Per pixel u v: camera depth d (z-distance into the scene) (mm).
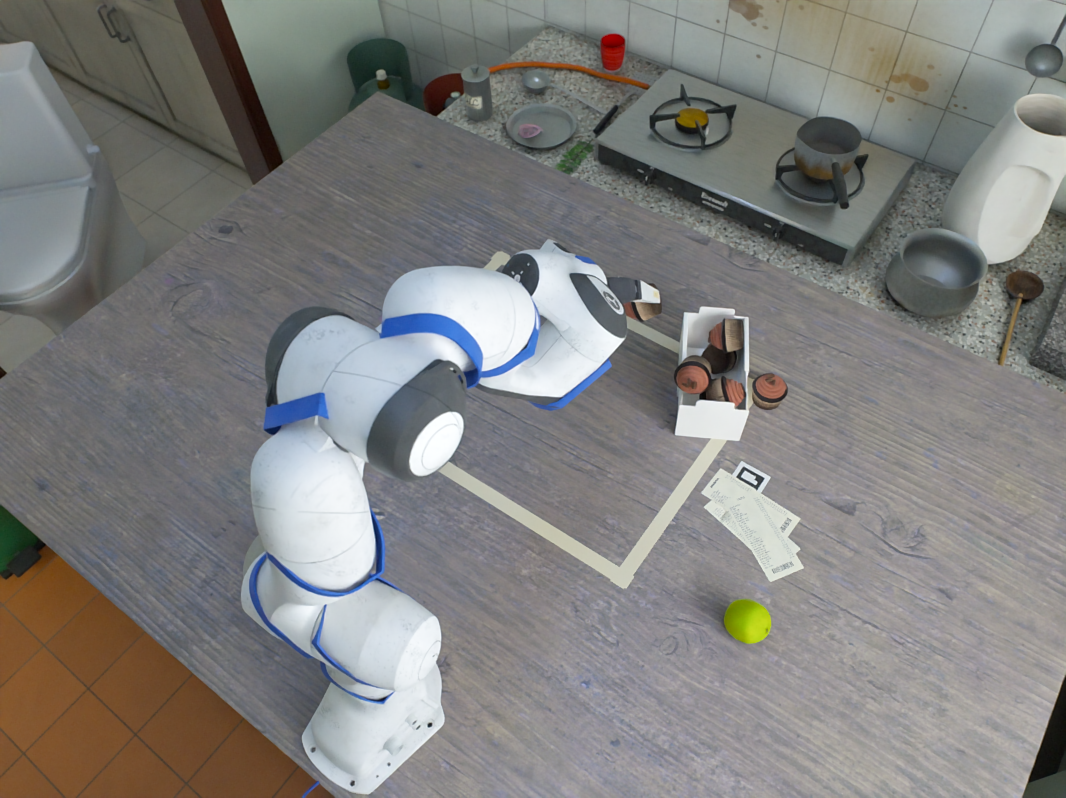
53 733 2027
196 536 1377
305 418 716
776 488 1393
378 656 872
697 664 1228
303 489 712
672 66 2271
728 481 1403
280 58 2597
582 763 1154
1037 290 1755
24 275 2326
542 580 1312
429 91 2587
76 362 1601
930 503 1368
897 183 1865
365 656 874
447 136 1964
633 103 2070
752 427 1465
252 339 1620
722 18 2073
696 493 1393
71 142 2474
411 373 710
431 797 1135
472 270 802
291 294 1686
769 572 1307
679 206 1969
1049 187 1616
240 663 1251
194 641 1273
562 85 2262
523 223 1784
